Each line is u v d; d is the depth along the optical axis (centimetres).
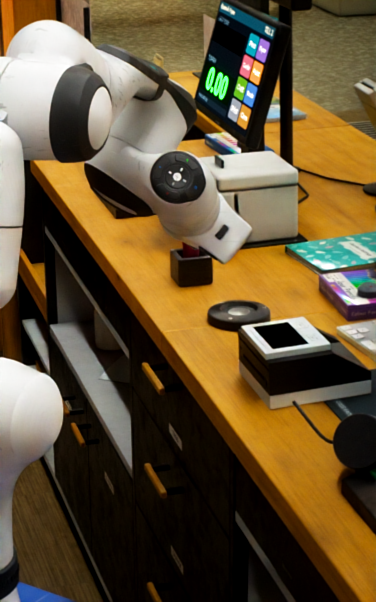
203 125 372.1
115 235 289.2
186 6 1041.3
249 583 223.0
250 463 201.3
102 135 166.5
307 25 956.9
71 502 352.5
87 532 336.3
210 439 227.5
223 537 225.6
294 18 981.4
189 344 236.8
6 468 160.7
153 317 248.4
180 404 243.3
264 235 278.9
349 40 906.6
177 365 234.5
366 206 297.5
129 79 188.3
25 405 157.1
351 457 187.0
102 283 292.6
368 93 295.6
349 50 879.3
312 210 297.0
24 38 175.4
